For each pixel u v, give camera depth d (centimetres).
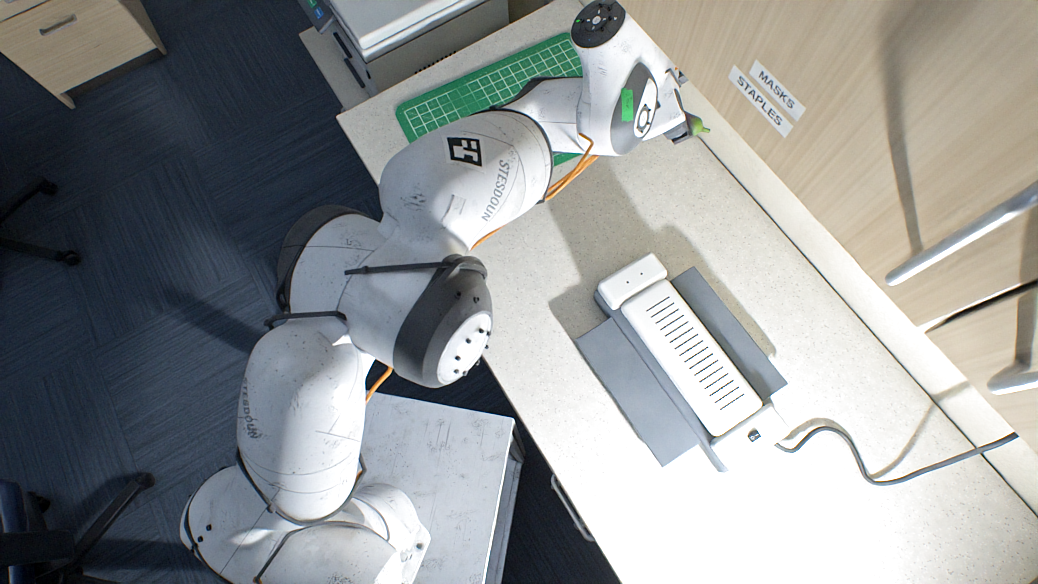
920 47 34.3
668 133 85.1
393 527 84.5
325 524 59.6
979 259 38.3
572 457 98.5
